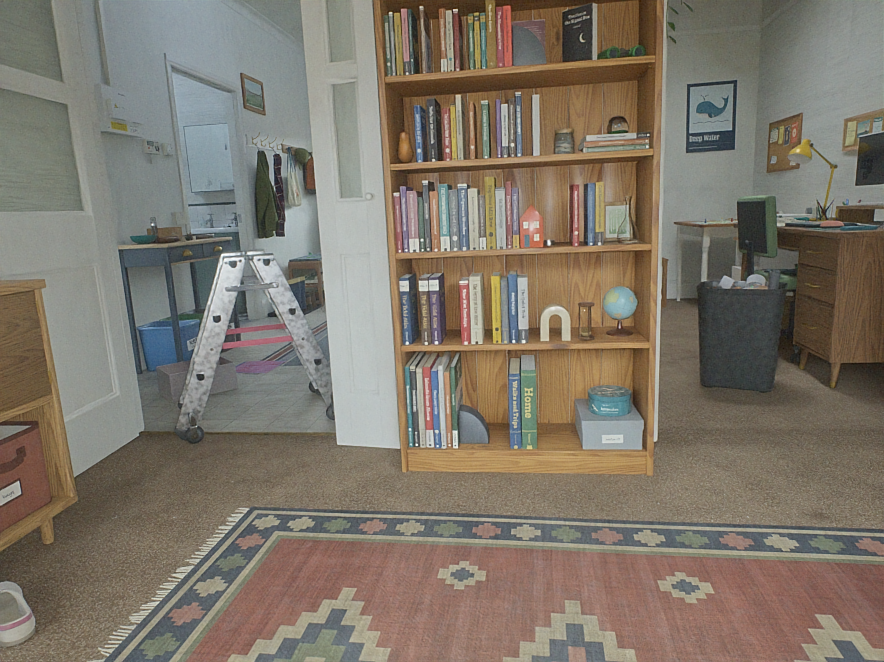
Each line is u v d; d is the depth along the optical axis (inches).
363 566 63.33
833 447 87.84
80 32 94.98
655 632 51.66
